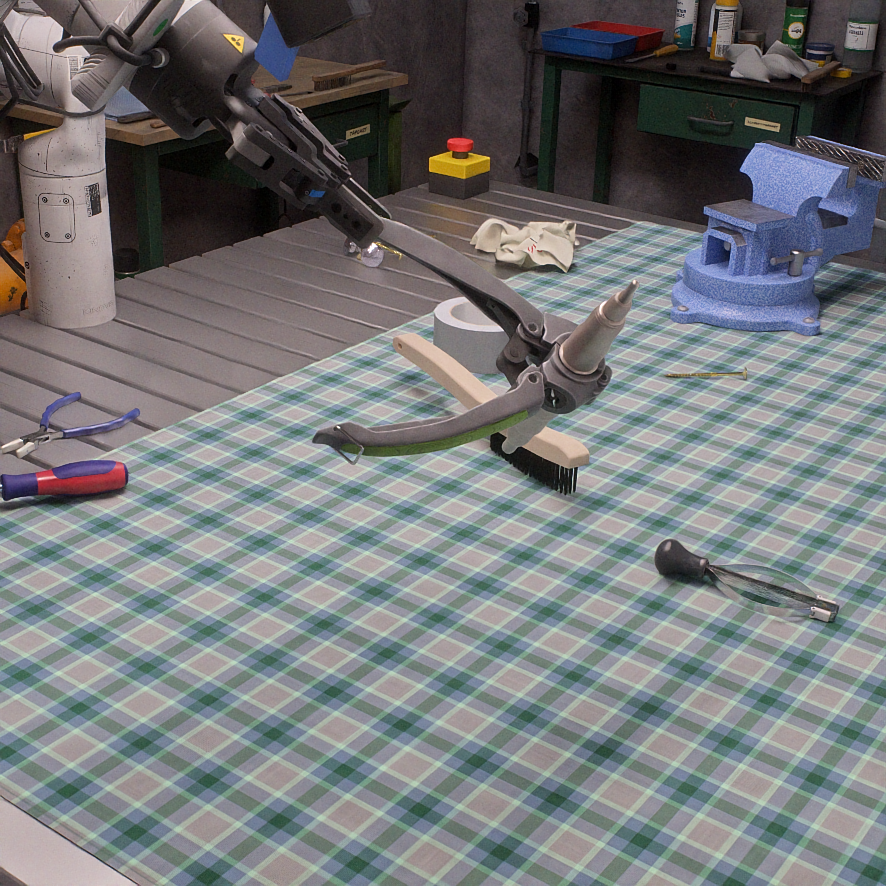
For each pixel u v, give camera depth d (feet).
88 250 4.987
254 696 3.063
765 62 12.123
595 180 14.701
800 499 4.013
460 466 4.138
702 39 13.669
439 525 3.802
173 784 2.786
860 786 2.848
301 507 3.871
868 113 12.980
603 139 14.481
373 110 11.794
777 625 3.395
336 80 11.211
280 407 4.488
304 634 3.293
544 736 2.966
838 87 11.959
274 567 3.570
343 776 2.825
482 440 4.308
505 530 3.788
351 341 5.054
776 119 12.094
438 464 4.145
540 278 5.766
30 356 4.826
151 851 2.609
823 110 12.534
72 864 2.578
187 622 3.324
